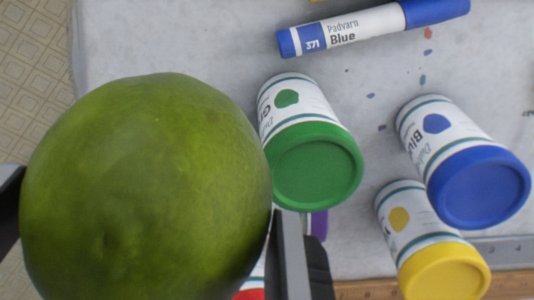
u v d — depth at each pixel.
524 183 0.263
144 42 0.294
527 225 0.389
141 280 0.094
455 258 0.286
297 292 0.093
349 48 0.306
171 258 0.095
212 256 0.099
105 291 0.094
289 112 0.264
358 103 0.325
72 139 0.106
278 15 0.292
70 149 0.104
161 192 0.097
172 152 0.102
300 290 0.094
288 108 0.268
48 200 0.100
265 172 0.119
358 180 0.254
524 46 0.315
